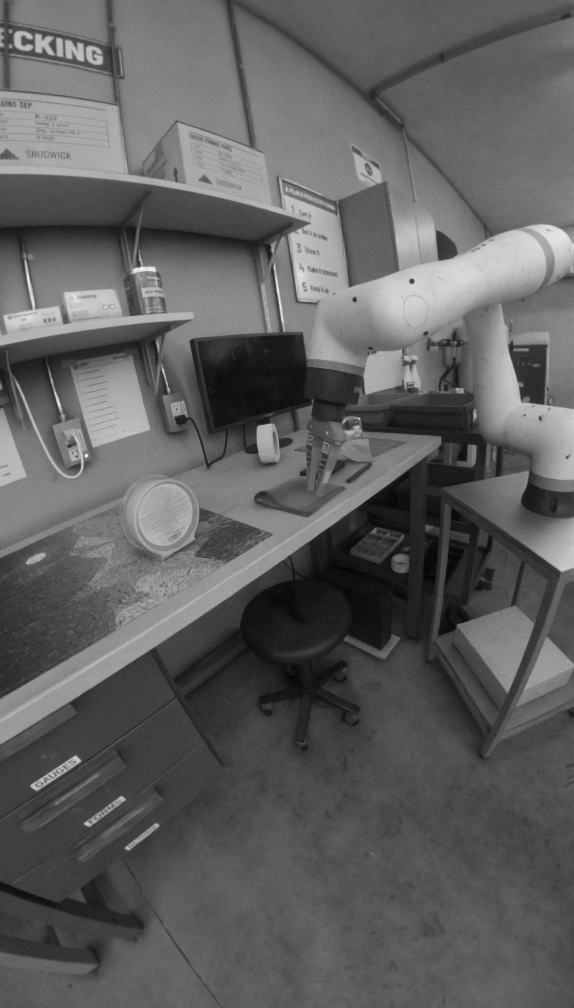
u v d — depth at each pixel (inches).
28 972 12.10
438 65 40.29
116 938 17.36
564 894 15.93
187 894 22.35
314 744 38.76
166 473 40.94
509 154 71.96
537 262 15.61
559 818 22.68
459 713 38.65
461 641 41.28
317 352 19.90
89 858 14.50
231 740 40.61
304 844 27.04
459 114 56.57
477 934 15.57
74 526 29.43
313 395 20.87
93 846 13.90
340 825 28.53
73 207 22.26
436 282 14.34
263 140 38.54
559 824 22.12
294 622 34.36
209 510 28.03
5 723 9.97
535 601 54.04
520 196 100.27
